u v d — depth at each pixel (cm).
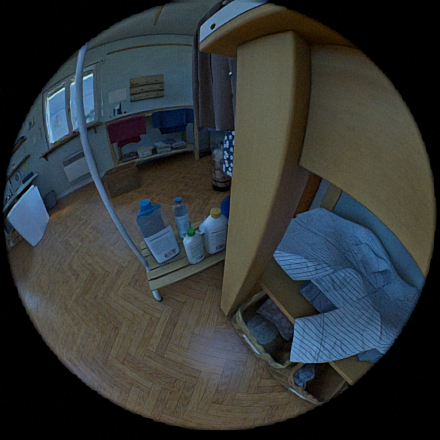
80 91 11.1
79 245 71.6
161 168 181.4
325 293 18.5
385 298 11.1
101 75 70.5
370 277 18.5
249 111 8.0
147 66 103.9
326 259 25.0
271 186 9.2
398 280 11.5
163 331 42.8
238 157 11.2
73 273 52.4
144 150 158.4
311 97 5.1
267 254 17.2
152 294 56.6
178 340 40.4
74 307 35.4
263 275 26.5
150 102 152.0
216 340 41.8
